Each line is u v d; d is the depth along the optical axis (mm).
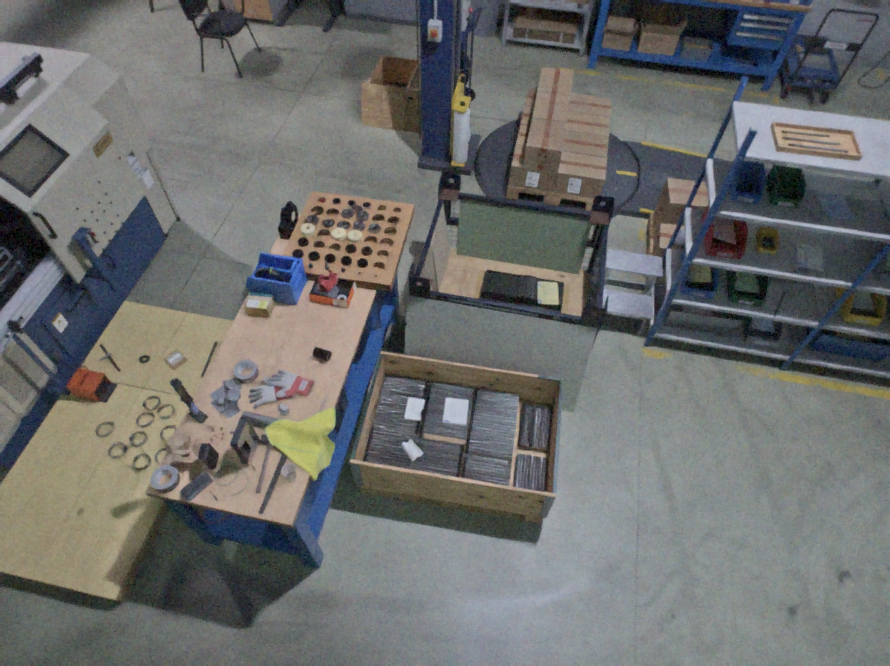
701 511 3814
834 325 4010
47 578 3396
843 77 6769
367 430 3767
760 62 6555
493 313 3862
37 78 3912
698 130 6150
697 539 3710
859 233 3388
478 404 3978
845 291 3772
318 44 7006
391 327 4625
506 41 7110
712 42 6506
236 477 2979
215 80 6543
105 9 7404
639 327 4579
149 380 4165
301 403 3229
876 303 4050
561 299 4522
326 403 3231
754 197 3472
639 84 6624
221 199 5437
